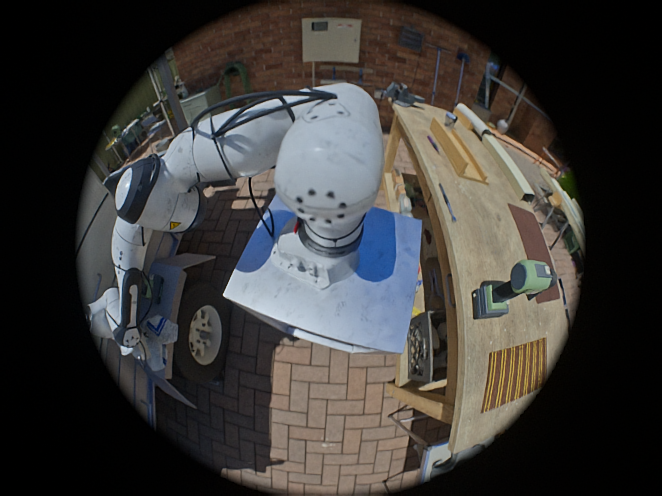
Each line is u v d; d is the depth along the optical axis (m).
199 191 0.333
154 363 0.434
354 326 0.435
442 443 0.332
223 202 1.716
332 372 1.076
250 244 0.533
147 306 0.563
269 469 0.639
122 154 2.683
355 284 0.485
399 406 0.938
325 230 0.326
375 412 0.927
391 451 0.741
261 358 1.100
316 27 1.141
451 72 1.403
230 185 1.170
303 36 1.195
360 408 0.947
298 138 0.151
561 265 1.411
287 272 0.496
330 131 0.145
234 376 1.017
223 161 0.213
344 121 0.152
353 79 1.806
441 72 1.450
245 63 1.518
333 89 0.202
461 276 0.456
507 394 0.264
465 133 0.906
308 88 0.211
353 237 0.367
